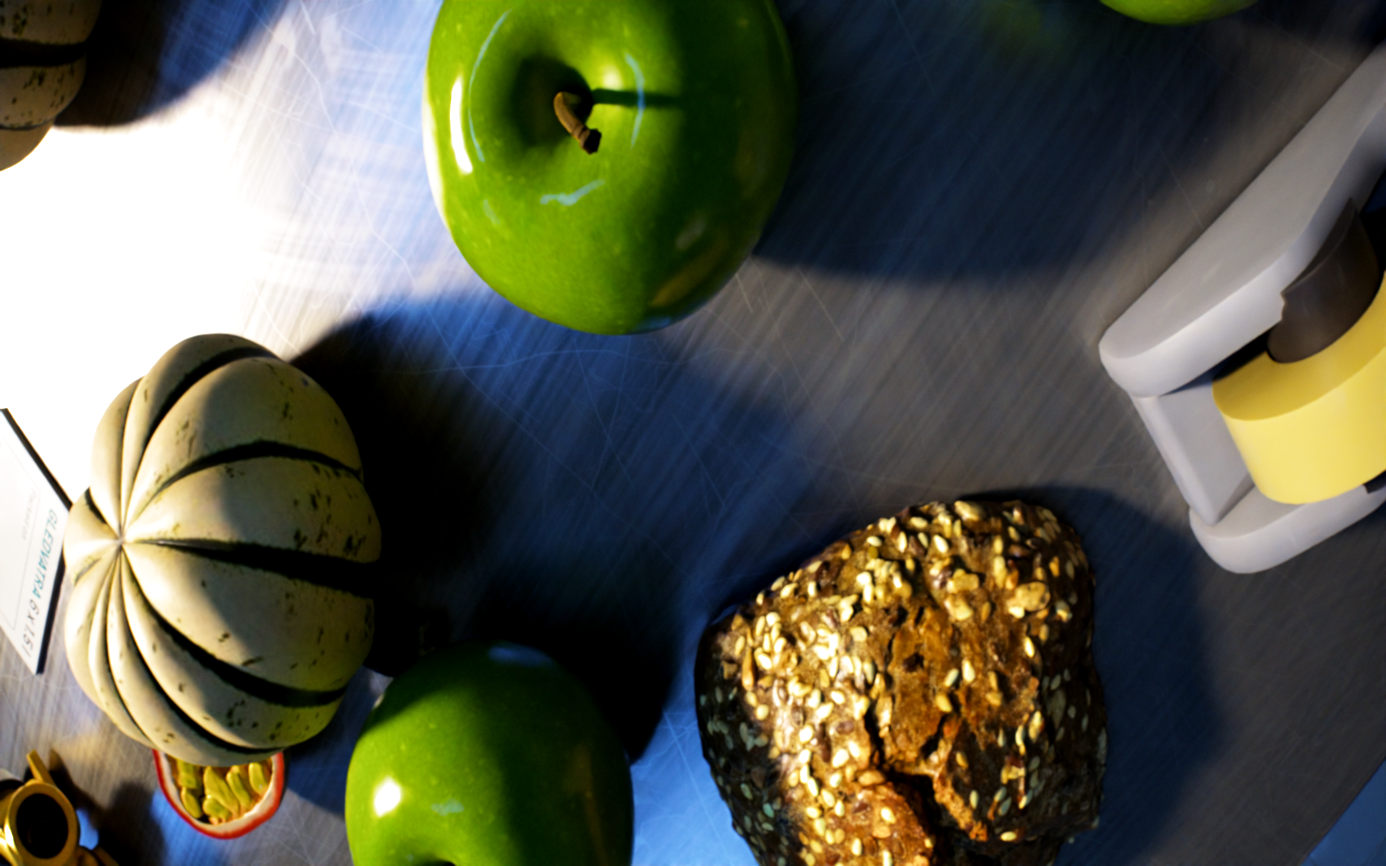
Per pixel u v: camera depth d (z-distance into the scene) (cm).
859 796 20.9
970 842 20.9
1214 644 22.6
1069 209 21.3
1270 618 22.1
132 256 26.7
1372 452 14.5
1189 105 20.1
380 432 26.0
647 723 26.2
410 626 27.1
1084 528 22.8
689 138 16.0
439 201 17.5
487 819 19.6
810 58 21.8
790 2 21.6
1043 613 20.8
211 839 31.4
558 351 24.5
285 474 20.1
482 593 26.4
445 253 24.5
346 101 24.2
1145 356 18.7
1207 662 22.7
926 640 20.9
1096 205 21.1
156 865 32.7
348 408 26.1
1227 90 19.8
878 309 22.7
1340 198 15.9
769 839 22.6
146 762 31.4
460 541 26.2
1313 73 19.2
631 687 26.1
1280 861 23.4
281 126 24.7
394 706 21.3
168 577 18.7
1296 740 22.6
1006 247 21.8
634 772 26.6
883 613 21.0
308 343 25.9
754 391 23.7
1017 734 20.9
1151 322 19.2
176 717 19.6
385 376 25.6
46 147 26.7
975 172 21.6
